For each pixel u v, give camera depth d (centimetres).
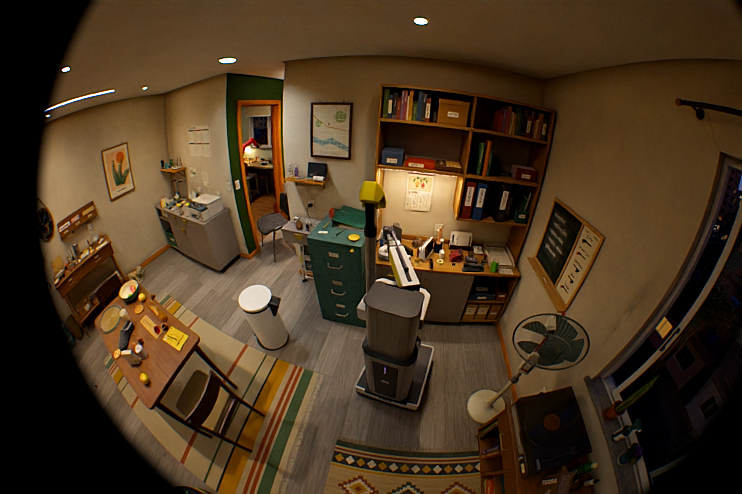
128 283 68.6
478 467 72.0
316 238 163.1
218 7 45.8
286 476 46.7
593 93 100.6
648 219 61.3
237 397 72.1
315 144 195.6
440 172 168.7
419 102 154.3
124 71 45.1
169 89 160.1
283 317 187.4
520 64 133.6
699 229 33.8
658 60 46.3
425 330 202.6
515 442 55.1
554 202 144.3
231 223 236.3
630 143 74.2
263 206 412.2
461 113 154.0
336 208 218.6
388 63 168.5
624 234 75.5
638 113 66.6
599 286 85.8
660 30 28.2
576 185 121.0
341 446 84.1
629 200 74.6
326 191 212.8
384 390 108.0
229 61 128.9
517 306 175.8
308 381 130.5
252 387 106.4
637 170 69.9
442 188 204.3
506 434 64.5
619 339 60.0
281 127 308.6
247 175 417.5
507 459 51.0
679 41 24.9
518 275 179.6
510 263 192.4
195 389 57.7
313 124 189.0
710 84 21.8
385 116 160.2
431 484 61.2
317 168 202.3
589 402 57.4
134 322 51.4
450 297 192.3
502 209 175.8
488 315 204.6
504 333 186.9
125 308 53.0
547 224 150.7
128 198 135.5
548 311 127.4
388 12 80.5
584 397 62.7
